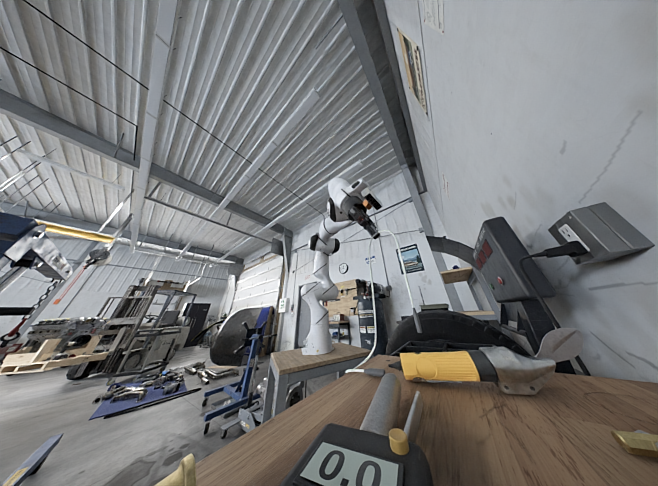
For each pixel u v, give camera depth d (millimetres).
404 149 3478
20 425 1748
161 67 1920
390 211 3768
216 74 2273
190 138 3023
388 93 2575
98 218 5079
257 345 1855
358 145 3341
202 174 3787
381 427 115
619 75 222
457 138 843
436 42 690
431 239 1059
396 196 3813
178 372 3131
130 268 6685
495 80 444
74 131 2736
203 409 1857
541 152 385
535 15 294
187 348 6664
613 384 216
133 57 2091
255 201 4743
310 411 194
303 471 80
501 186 604
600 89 245
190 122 2799
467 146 762
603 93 244
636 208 254
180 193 4297
